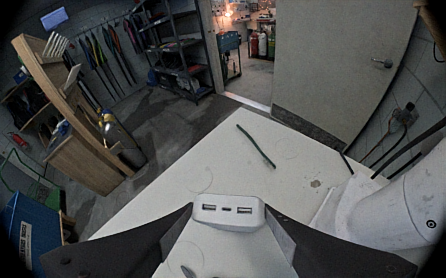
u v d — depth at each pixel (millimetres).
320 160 276
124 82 2717
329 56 762
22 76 839
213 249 190
